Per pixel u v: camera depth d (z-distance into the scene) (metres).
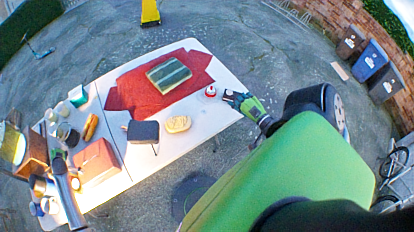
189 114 0.803
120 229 1.053
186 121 0.742
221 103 0.854
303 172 0.117
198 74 0.914
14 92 1.408
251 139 1.592
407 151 1.007
